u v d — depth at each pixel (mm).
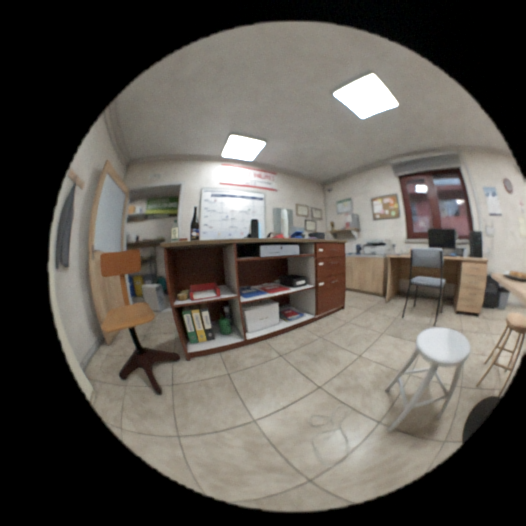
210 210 2219
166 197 2928
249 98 953
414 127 1066
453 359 255
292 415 542
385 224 2594
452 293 1584
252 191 2643
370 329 1399
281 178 2988
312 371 911
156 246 2928
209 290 1309
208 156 1997
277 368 957
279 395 695
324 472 167
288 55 350
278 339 1375
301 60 424
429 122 797
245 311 1319
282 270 2029
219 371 862
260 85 769
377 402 532
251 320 1362
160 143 1152
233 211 2461
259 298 1292
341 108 1152
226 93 779
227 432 377
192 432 298
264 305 1478
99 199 504
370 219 2849
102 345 486
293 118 1416
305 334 1455
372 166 2519
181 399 501
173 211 3124
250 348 1210
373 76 455
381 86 565
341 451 277
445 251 1680
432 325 1139
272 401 644
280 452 300
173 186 1801
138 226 2518
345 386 725
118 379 317
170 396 484
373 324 1492
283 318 1666
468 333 708
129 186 1225
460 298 1095
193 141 1473
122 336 844
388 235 2575
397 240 2435
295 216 3263
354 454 240
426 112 648
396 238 2446
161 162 1520
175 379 652
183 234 1998
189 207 2006
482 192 814
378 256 2343
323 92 906
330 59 372
